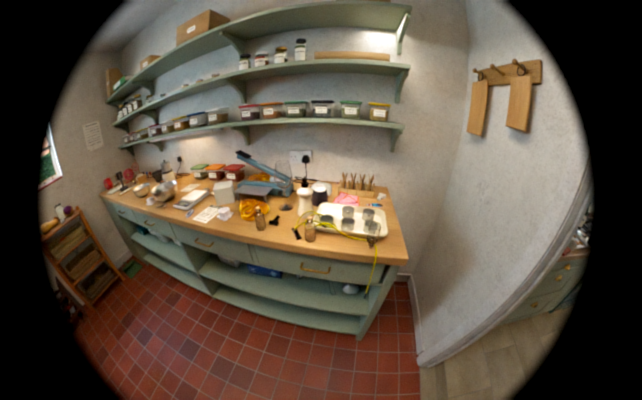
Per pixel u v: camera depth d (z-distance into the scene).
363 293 0.939
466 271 0.668
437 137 0.863
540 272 0.272
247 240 0.673
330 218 0.706
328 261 0.657
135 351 0.644
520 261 0.339
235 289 1.249
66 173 0.647
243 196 0.961
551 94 0.182
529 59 0.215
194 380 0.644
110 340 0.600
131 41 0.775
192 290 1.292
